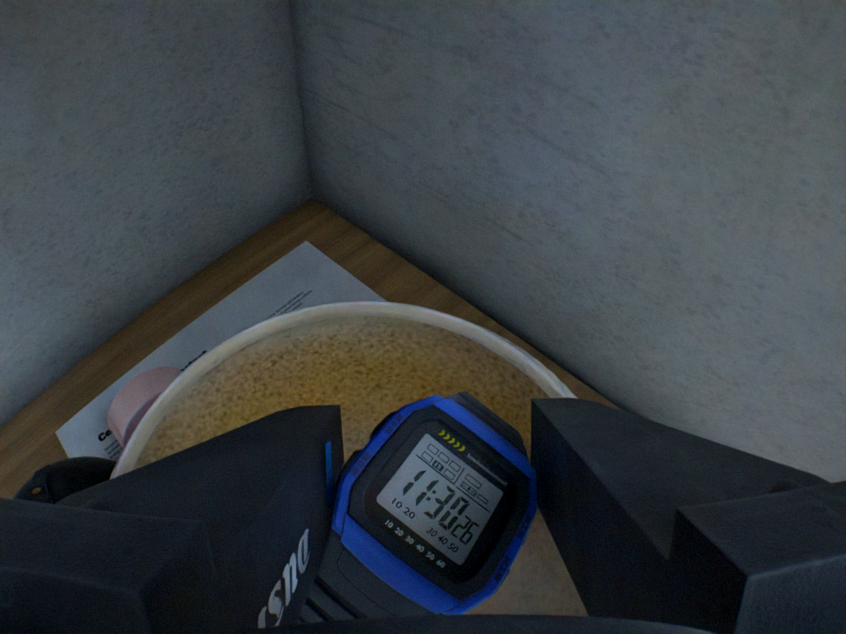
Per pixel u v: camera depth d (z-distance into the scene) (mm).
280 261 436
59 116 246
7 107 216
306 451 81
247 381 278
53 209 279
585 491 70
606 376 367
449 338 287
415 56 292
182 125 331
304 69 378
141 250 368
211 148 367
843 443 236
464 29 254
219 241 438
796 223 192
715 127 195
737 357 265
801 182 179
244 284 418
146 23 256
